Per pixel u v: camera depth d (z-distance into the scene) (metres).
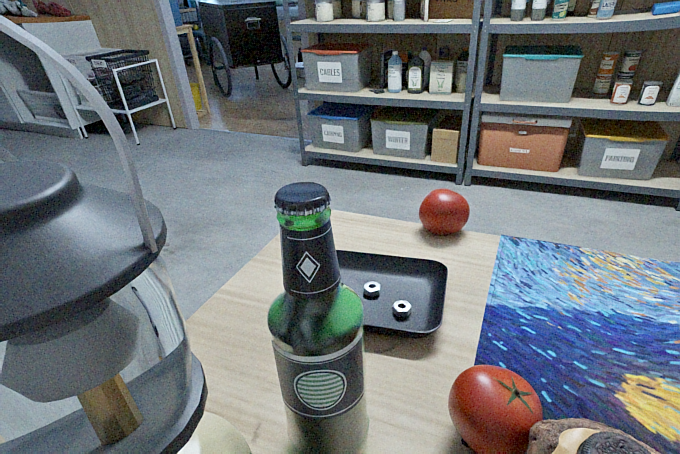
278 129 3.881
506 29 2.230
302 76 5.663
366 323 0.436
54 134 3.938
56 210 0.144
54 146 3.691
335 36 3.028
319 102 3.331
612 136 2.345
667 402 0.351
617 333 0.414
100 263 0.142
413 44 2.861
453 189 2.711
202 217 2.532
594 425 0.269
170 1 3.759
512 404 0.291
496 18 2.424
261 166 3.162
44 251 0.137
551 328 0.423
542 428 0.270
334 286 0.241
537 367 0.384
